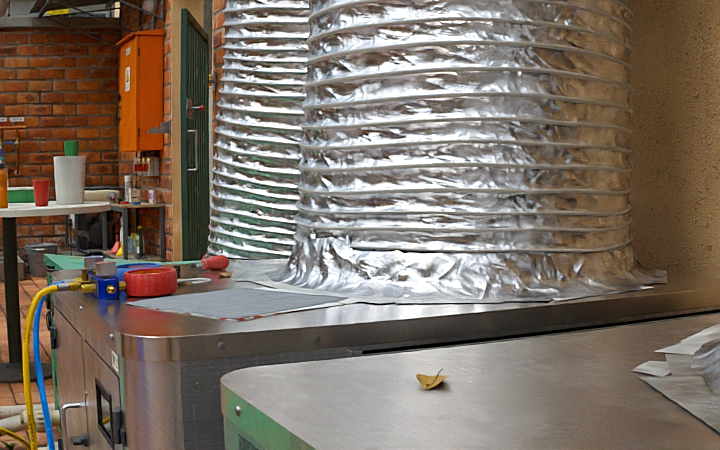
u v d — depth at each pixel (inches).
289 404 35.91
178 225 255.74
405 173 66.85
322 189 71.80
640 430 31.19
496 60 65.12
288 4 101.92
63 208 144.52
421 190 66.18
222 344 51.40
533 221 66.07
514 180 65.67
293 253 76.60
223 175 109.85
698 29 80.88
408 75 66.38
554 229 66.32
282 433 32.90
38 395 142.37
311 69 75.04
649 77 87.43
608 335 49.21
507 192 65.49
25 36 308.35
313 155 73.60
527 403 35.53
